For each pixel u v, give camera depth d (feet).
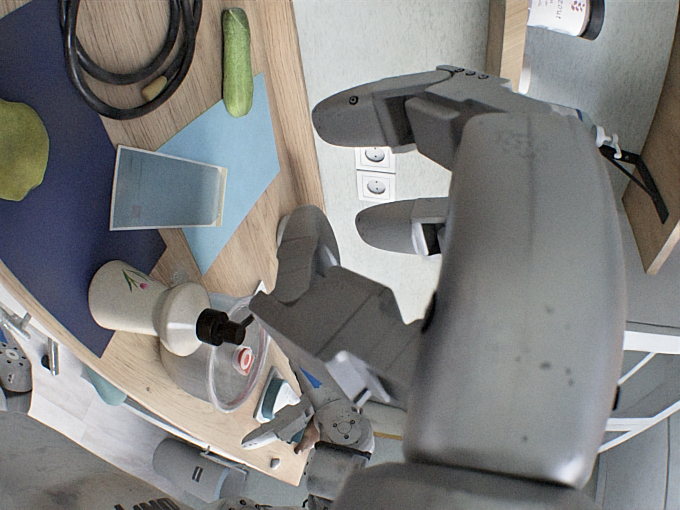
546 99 1.711
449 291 0.195
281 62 1.927
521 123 0.229
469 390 0.166
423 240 0.530
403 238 0.531
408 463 0.168
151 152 1.227
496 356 0.164
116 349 1.190
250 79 1.558
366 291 0.306
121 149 1.071
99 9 0.788
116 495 0.631
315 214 0.435
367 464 1.077
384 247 0.567
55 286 0.882
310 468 1.060
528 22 1.125
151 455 5.265
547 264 0.165
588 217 0.165
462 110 0.307
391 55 1.824
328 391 1.311
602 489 4.573
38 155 0.607
